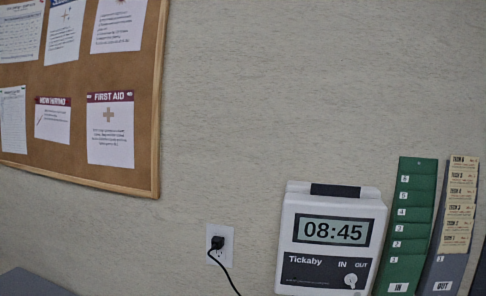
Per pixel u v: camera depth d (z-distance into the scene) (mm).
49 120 737
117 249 741
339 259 496
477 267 534
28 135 771
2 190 860
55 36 705
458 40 501
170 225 691
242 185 640
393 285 546
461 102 516
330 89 579
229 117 629
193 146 654
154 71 638
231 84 620
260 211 638
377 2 533
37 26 721
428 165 547
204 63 627
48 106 733
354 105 572
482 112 506
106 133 690
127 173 689
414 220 545
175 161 668
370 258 484
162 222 695
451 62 511
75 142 719
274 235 638
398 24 530
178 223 685
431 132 541
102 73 676
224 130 635
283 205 511
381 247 589
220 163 645
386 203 578
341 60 566
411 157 554
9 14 746
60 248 807
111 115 681
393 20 531
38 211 813
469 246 505
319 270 506
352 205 486
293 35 581
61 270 825
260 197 634
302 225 504
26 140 776
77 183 747
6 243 897
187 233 683
